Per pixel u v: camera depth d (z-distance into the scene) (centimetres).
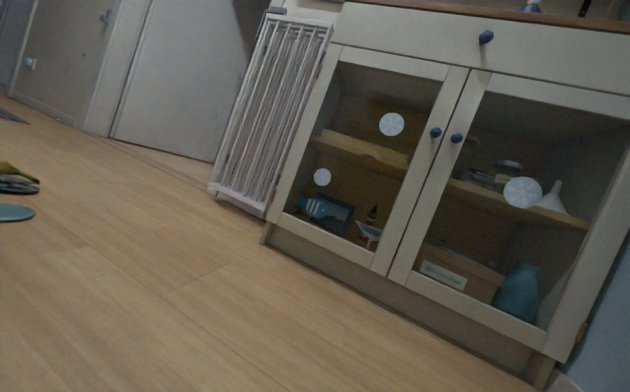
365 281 61.6
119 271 34.2
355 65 61.4
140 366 22.5
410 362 39.7
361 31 60.6
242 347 29.3
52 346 21.3
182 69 182.9
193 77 195.0
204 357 26.0
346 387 29.4
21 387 17.7
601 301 44.4
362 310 51.7
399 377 35.0
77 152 89.6
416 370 38.2
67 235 37.8
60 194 50.7
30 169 57.5
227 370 25.5
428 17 55.7
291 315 39.8
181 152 212.0
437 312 56.1
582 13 69.3
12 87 165.2
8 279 26.1
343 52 61.8
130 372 21.6
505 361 51.6
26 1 214.5
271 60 90.8
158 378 22.1
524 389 45.3
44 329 22.4
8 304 23.5
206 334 29.2
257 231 78.9
